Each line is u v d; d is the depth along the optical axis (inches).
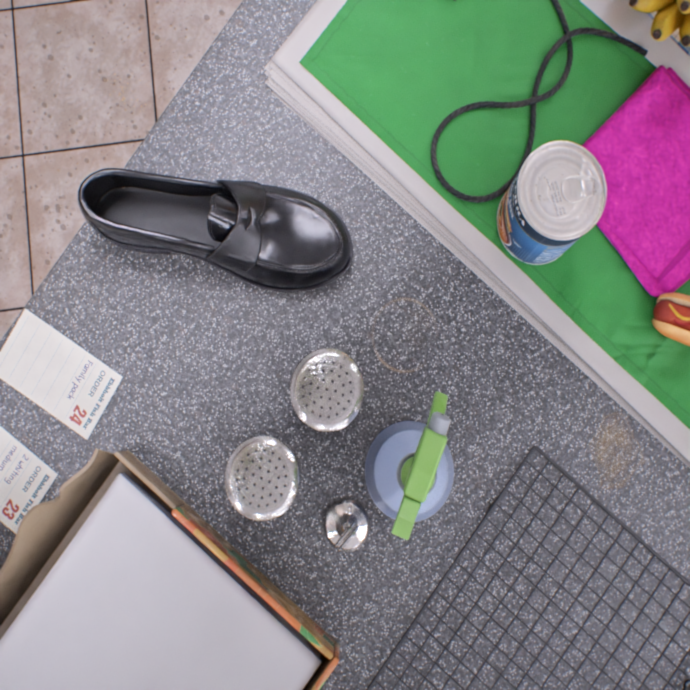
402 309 36.17
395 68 36.75
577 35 36.83
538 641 34.94
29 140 72.46
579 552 35.24
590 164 31.87
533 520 35.37
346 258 35.00
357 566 35.25
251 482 31.68
